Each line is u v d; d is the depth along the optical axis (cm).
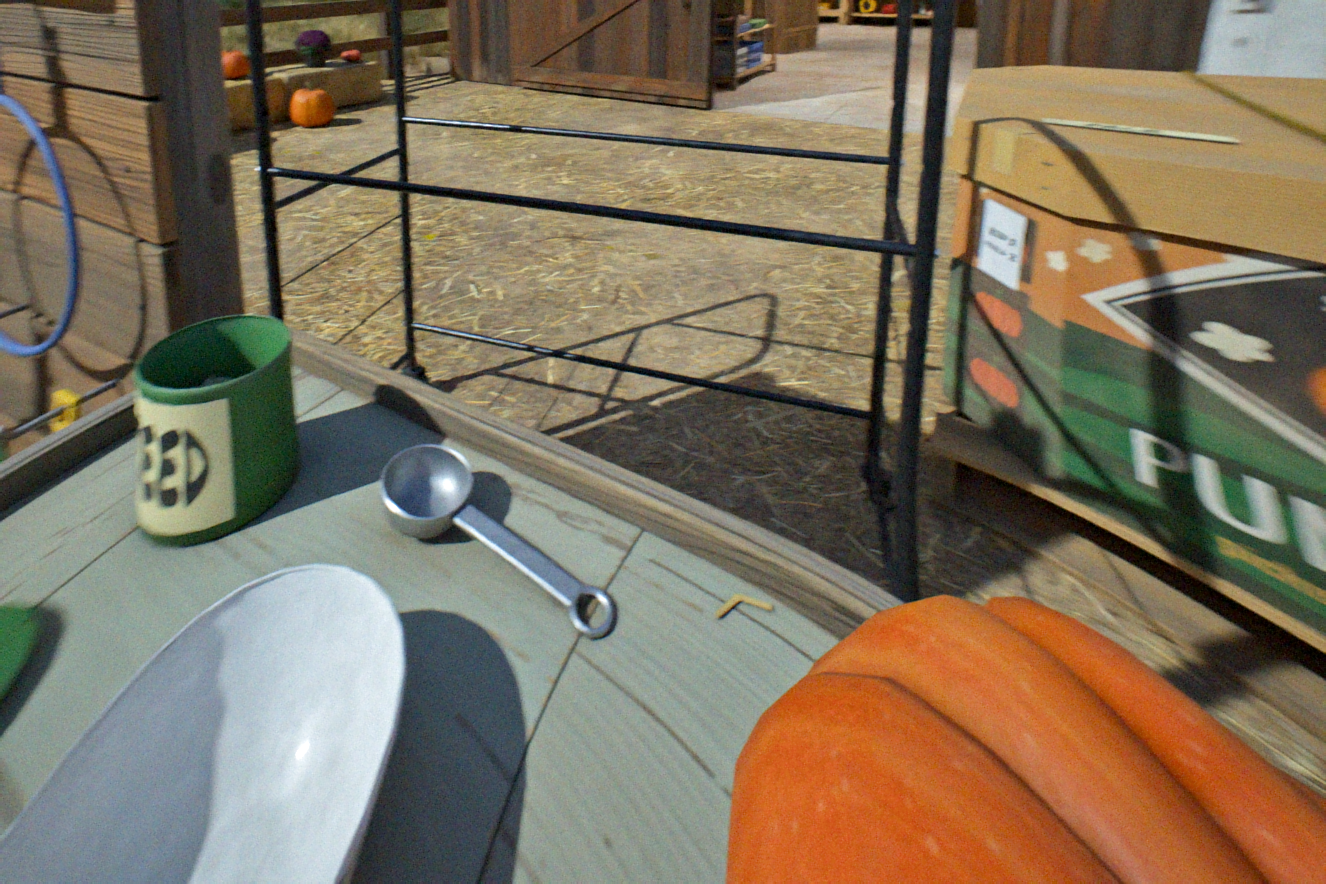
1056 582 145.1
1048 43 435.4
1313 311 124.8
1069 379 140.2
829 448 173.3
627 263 279.5
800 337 224.6
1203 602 147.9
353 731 34.0
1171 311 131.2
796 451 172.4
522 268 275.6
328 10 639.6
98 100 69.8
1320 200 120.5
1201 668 139.8
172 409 43.8
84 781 32.9
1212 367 130.6
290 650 36.2
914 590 106.6
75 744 32.5
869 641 20.0
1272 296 126.0
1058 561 147.0
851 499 157.3
